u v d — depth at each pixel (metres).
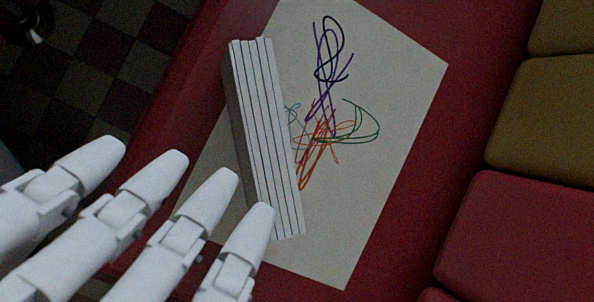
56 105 0.735
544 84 0.378
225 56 0.301
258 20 0.395
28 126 0.721
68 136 0.746
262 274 0.415
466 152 0.487
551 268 0.297
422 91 0.460
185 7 0.798
